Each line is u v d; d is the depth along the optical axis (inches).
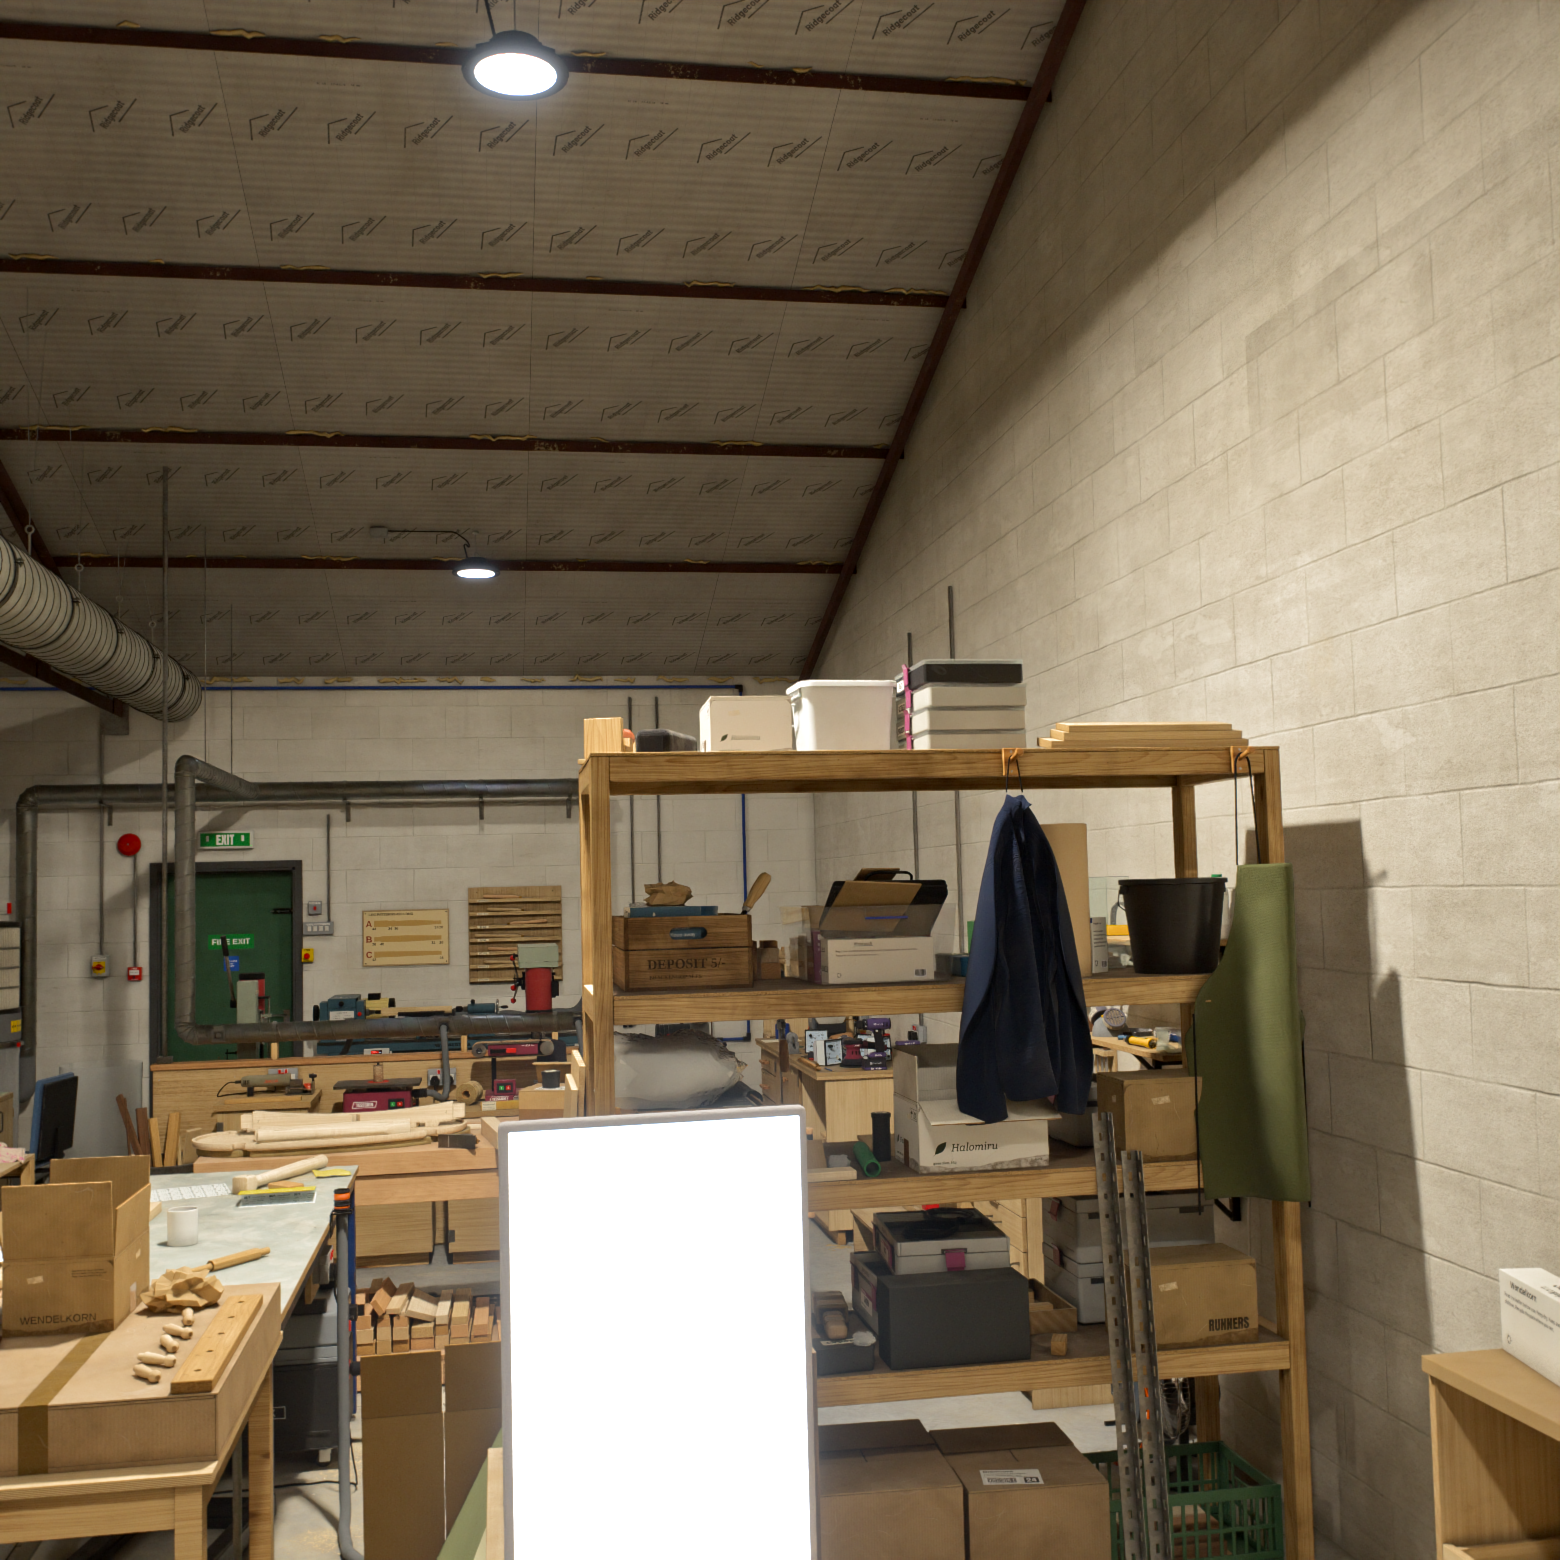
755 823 450.40
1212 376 198.23
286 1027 327.72
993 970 153.42
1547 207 134.62
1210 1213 171.44
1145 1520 162.21
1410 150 154.66
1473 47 144.42
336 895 429.50
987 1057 154.86
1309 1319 177.17
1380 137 159.86
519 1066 335.13
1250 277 187.88
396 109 248.29
